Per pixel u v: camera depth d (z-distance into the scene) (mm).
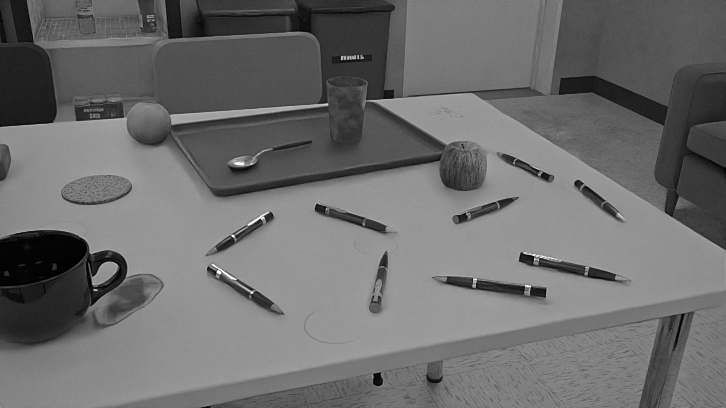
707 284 875
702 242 977
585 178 1173
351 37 3361
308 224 994
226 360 715
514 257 924
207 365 707
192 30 3449
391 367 743
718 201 2431
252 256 907
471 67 4198
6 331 697
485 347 775
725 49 3361
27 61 1649
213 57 1764
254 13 3142
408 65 3890
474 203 1072
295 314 792
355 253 922
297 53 1844
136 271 867
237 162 1172
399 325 778
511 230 994
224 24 3150
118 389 671
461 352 767
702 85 2466
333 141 1289
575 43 4176
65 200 1043
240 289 821
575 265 885
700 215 2788
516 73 4314
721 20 3365
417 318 791
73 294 715
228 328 765
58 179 1111
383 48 3442
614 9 4080
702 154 2437
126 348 728
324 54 3353
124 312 786
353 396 1774
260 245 935
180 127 1305
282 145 1218
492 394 1795
